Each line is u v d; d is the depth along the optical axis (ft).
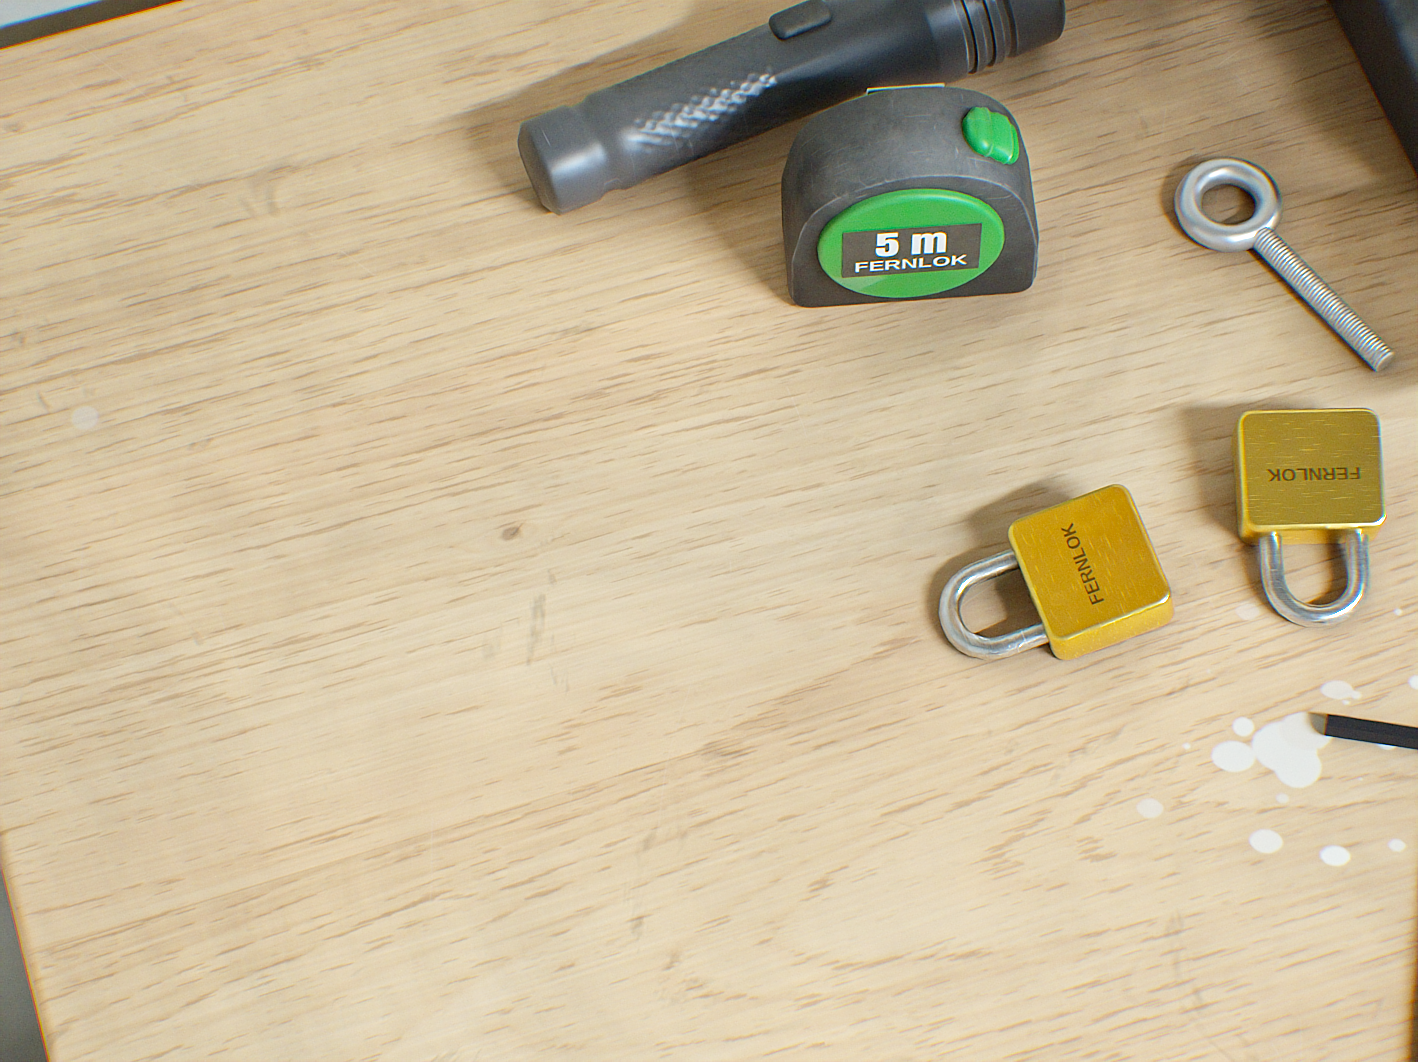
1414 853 3.087
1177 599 3.212
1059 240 3.404
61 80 3.518
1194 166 3.442
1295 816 3.106
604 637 3.204
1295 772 3.125
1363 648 3.185
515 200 3.438
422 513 3.270
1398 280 3.374
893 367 3.338
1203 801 3.115
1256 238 3.375
